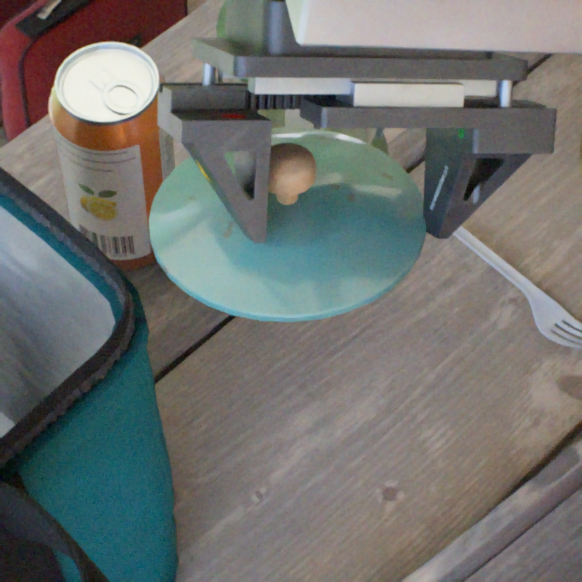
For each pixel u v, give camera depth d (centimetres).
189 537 78.9
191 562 78.2
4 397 80.5
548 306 86.3
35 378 74.1
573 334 86.1
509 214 90.4
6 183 57.0
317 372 84.4
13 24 112.8
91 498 58.7
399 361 84.9
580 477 78.4
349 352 85.1
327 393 83.7
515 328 86.2
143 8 120.1
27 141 92.6
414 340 85.6
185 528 79.2
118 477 59.6
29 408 78.6
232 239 53.6
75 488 56.8
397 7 39.1
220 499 80.1
